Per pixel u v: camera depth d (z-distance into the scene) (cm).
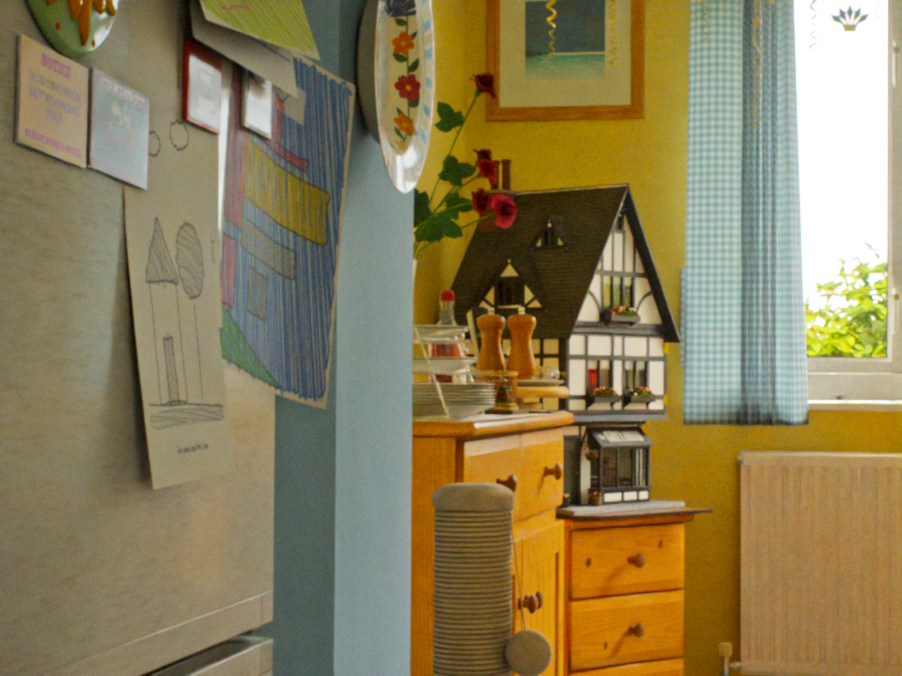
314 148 196.1
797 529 507.1
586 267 464.8
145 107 151.4
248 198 179.3
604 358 469.6
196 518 165.2
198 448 159.1
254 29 167.7
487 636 230.8
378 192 248.4
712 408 514.2
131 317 150.0
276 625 228.9
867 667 502.1
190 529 163.7
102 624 144.2
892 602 501.0
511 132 534.6
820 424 515.5
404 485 263.6
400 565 261.4
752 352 512.9
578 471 468.9
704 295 514.0
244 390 178.4
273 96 187.1
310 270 195.0
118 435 147.3
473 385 336.1
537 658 229.0
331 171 198.8
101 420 143.9
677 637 476.8
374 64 226.3
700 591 521.1
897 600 501.1
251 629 185.6
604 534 459.8
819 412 515.7
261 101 181.4
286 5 179.7
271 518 186.9
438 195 500.9
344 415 231.7
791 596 506.4
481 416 357.8
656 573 471.8
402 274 262.1
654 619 471.1
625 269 476.8
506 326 470.2
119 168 146.0
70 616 138.3
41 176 133.0
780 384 512.8
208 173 167.9
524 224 487.8
